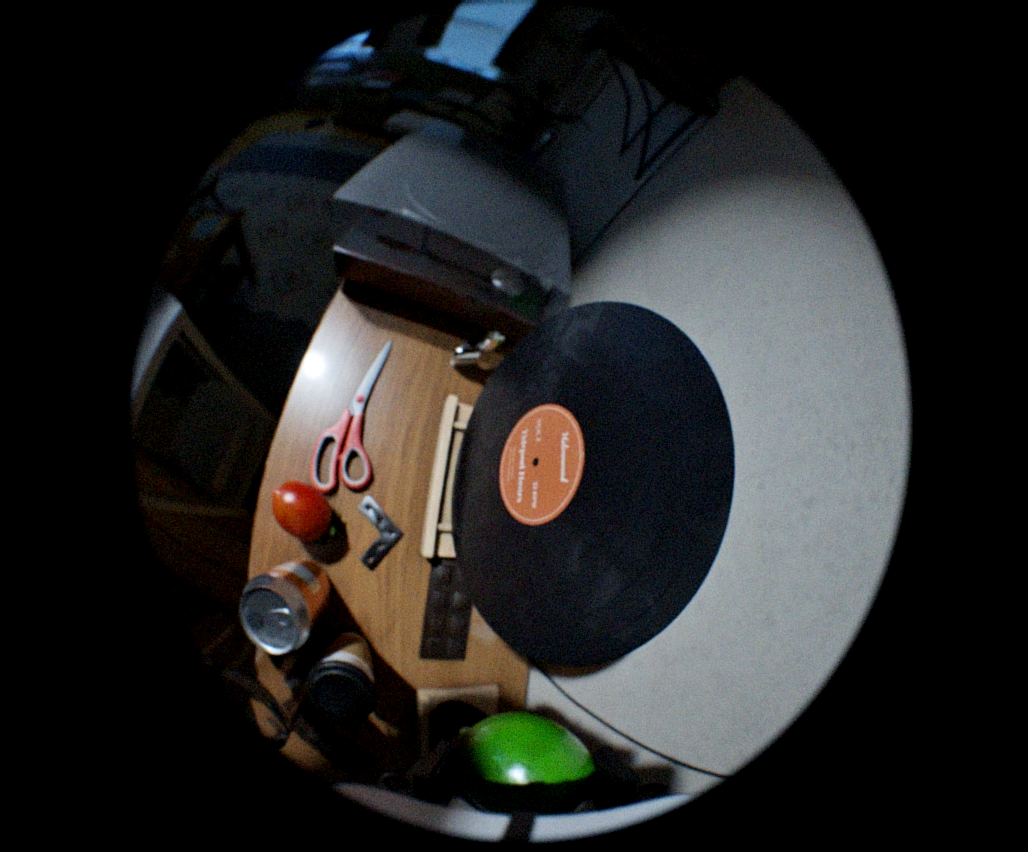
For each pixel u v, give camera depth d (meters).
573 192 0.629
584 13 0.696
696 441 0.126
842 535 0.079
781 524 0.126
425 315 0.385
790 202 0.122
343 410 0.289
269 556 0.196
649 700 0.160
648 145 0.336
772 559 0.124
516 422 0.256
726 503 0.105
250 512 0.649
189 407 0.449
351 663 0.147
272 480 0.223
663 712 0.141
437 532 0.293
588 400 0.196
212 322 0.609
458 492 0.301
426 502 0.310
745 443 0.169
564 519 0.179
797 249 0.126
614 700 0.190
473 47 1.179
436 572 0.286
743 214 0.177
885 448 0.059
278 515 0.177
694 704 0.123
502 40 1.115
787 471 0.131
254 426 0.656
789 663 0.076
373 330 0.336
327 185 1.179
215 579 0.485
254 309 0.830
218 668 0.215
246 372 0.770
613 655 0.117
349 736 0.153
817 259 0.109
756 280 0.170
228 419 0.540
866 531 0.062
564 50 1.190
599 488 0.166
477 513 0.260
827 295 0.105
